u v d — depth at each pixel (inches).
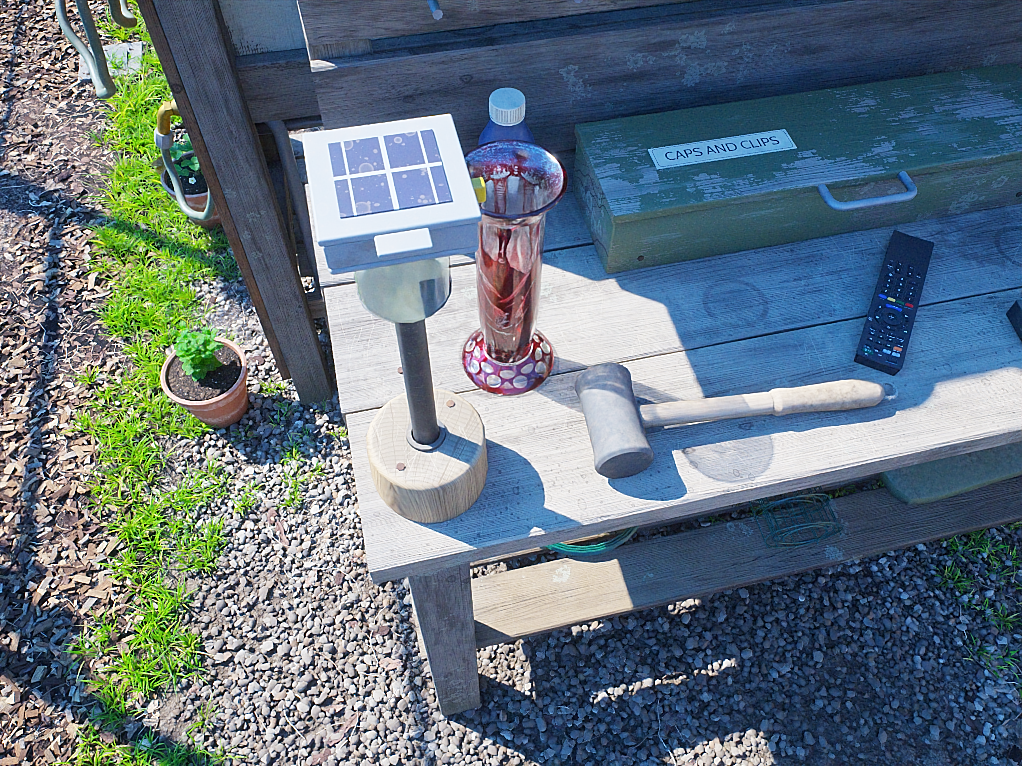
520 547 31.37
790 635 60.88
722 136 37.67
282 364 65.75
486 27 48.84
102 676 58.00
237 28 45.31
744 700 58.21
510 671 58.95
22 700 57.07
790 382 34.87
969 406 34.39
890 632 61.08
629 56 38.45
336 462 67.77
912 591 62.59
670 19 37.80
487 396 34.08
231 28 45.23
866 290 38.00
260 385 71.99
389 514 31.00
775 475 32.35
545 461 32.44
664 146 37.18
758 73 41.09
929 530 53.09
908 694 58.61
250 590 61.75
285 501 65.48
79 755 55.13
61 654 58.45
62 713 56.63
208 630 60.10
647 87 40.15
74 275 78.16
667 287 37.78
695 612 61.55
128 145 89.12
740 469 32.45
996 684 58.89
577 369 35.22
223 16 44.59
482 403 33.88
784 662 59.53
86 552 63.21
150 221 83.04
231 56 44.81
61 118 91.52
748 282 38.09
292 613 60.46
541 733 56.25
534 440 32.96
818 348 35.91
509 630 48.79
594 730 56.60
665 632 60.68
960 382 35.05
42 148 88.56
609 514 31.22
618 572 50.96
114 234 80.43
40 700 57.11
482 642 48.38
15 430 68.76
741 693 58.48
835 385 33.33
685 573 51.02
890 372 35.03
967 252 39.50
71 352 73.72
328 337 74.64
